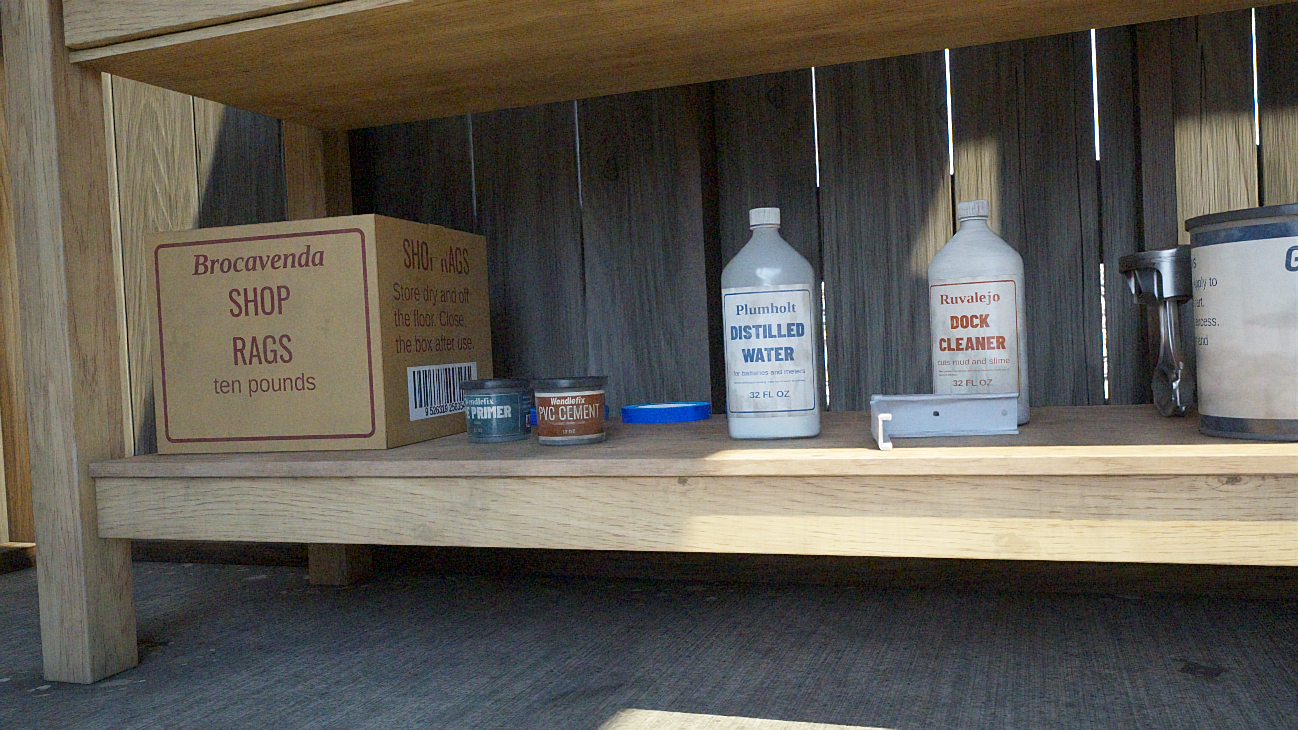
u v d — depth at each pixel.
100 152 1.217
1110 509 0.833
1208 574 1.311
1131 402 1.414
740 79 1.577
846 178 1.530
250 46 1.152
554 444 1.118
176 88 1.313
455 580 1.618
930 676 1.067
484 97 1.439
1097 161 1.425
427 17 1.081
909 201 1.501
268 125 1.871
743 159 1.581
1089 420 1.109
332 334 1.176
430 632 1.327
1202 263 0.911
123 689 1.155
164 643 1.336
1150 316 1.321
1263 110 1.347
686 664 1.146
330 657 1.238
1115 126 1.406
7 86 1.181
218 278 1.211
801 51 1.283
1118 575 1.346
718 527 0.943
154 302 1.235
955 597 1.372
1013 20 1.195
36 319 1.181
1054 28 1.236
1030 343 1.454
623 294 1.655
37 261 1.177
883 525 0.894
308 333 1.184
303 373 1.188
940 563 1.421
